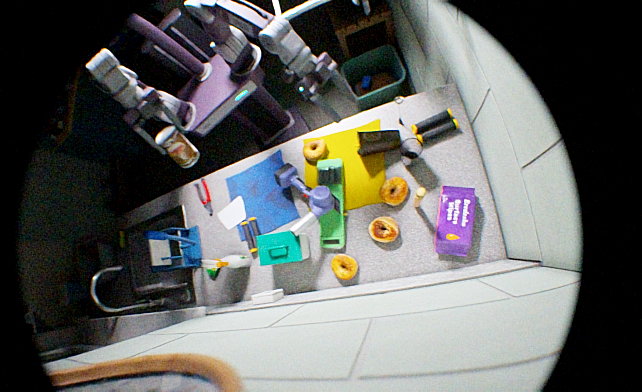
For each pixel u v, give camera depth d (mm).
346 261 872
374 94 1545
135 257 1422
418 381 197
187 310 888
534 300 307
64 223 2076
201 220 1175
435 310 402
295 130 1713
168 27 869
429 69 1002
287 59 579
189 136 2442
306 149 931
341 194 884
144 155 2681
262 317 647
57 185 2052
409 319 378
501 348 210
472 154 742
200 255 1162
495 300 366
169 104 939
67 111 1896
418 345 272
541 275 426
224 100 984
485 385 164
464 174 753
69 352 1101
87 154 2300
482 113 636
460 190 738
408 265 821
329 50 1869
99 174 2483
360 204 883
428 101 792
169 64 956
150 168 2678
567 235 378
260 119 1543
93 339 1173
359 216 885
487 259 727
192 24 854
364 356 282
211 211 1136
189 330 645
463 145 753
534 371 155
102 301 1533
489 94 560
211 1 521
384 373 225
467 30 516
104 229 1520
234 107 1044
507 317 280
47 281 1505
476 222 740
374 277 864
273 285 1020
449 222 727
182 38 878
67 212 2117
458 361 212
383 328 362
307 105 1941
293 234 847
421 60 1074
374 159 865
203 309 881
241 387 156
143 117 598
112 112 2329
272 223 1023
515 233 622
